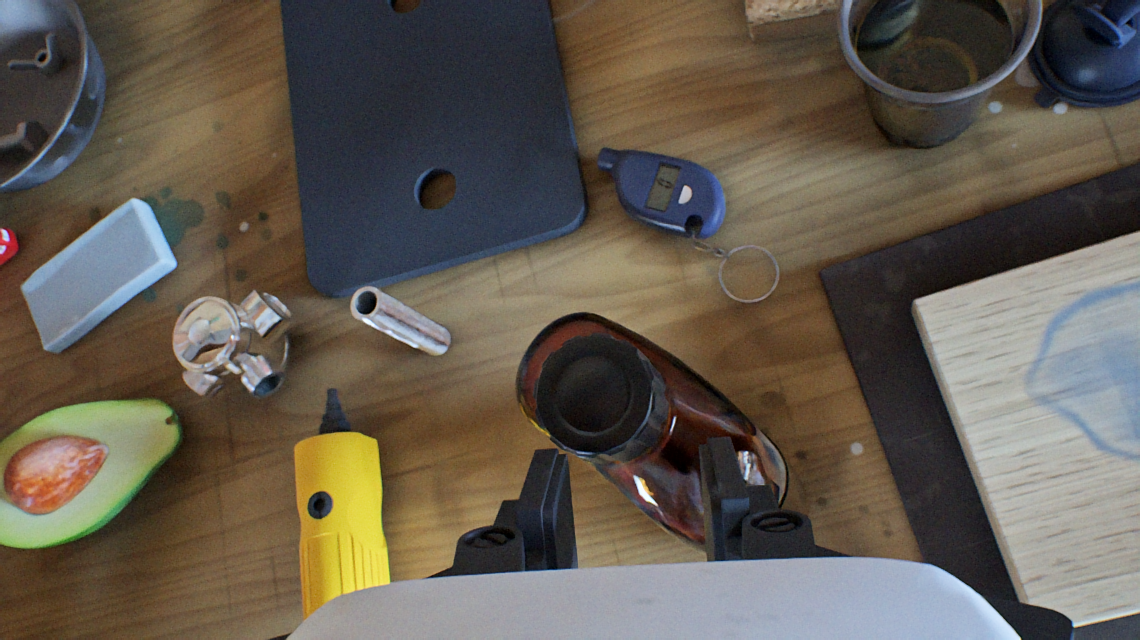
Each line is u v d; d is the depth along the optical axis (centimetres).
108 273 54.6
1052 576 36.3
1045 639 13.7
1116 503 36.3
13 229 59.4
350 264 50.2
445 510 46.6
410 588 14.0
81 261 55.4
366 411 49.1
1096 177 41.1
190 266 54.7
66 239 57.9
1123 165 41.2
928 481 40.1
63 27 61.4
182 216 55.7
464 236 48.6
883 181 44.1
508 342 47.7
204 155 56.3
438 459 47.3
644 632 11.5
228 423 51.4
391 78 52.3
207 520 50.3
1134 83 41.3
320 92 53.5
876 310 42.4
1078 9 39.1
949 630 11.3
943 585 12.6
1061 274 38.8
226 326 46.4
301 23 55.1
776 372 43.5
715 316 44.9
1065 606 35.9
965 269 41.8
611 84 49.5
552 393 23.7
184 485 51.3
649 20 49.8
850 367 42.6
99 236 55.5
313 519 43.6
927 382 41.1
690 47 48.7
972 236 42.0
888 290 42.5
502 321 48.1
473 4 51.9
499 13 51.2
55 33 62.0
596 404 23.1
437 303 49.4
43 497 47.7
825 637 11.1
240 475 50.4
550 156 48.3
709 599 12.4
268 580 48.5
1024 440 37.7
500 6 51.3
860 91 45.5
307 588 42.9
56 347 55.2
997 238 41.7
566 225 47.1
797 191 45.2
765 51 47.4
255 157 55.2
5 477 47.9
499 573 15.8
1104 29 38.8
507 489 45.9
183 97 57.9
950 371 39.1
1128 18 39.5
